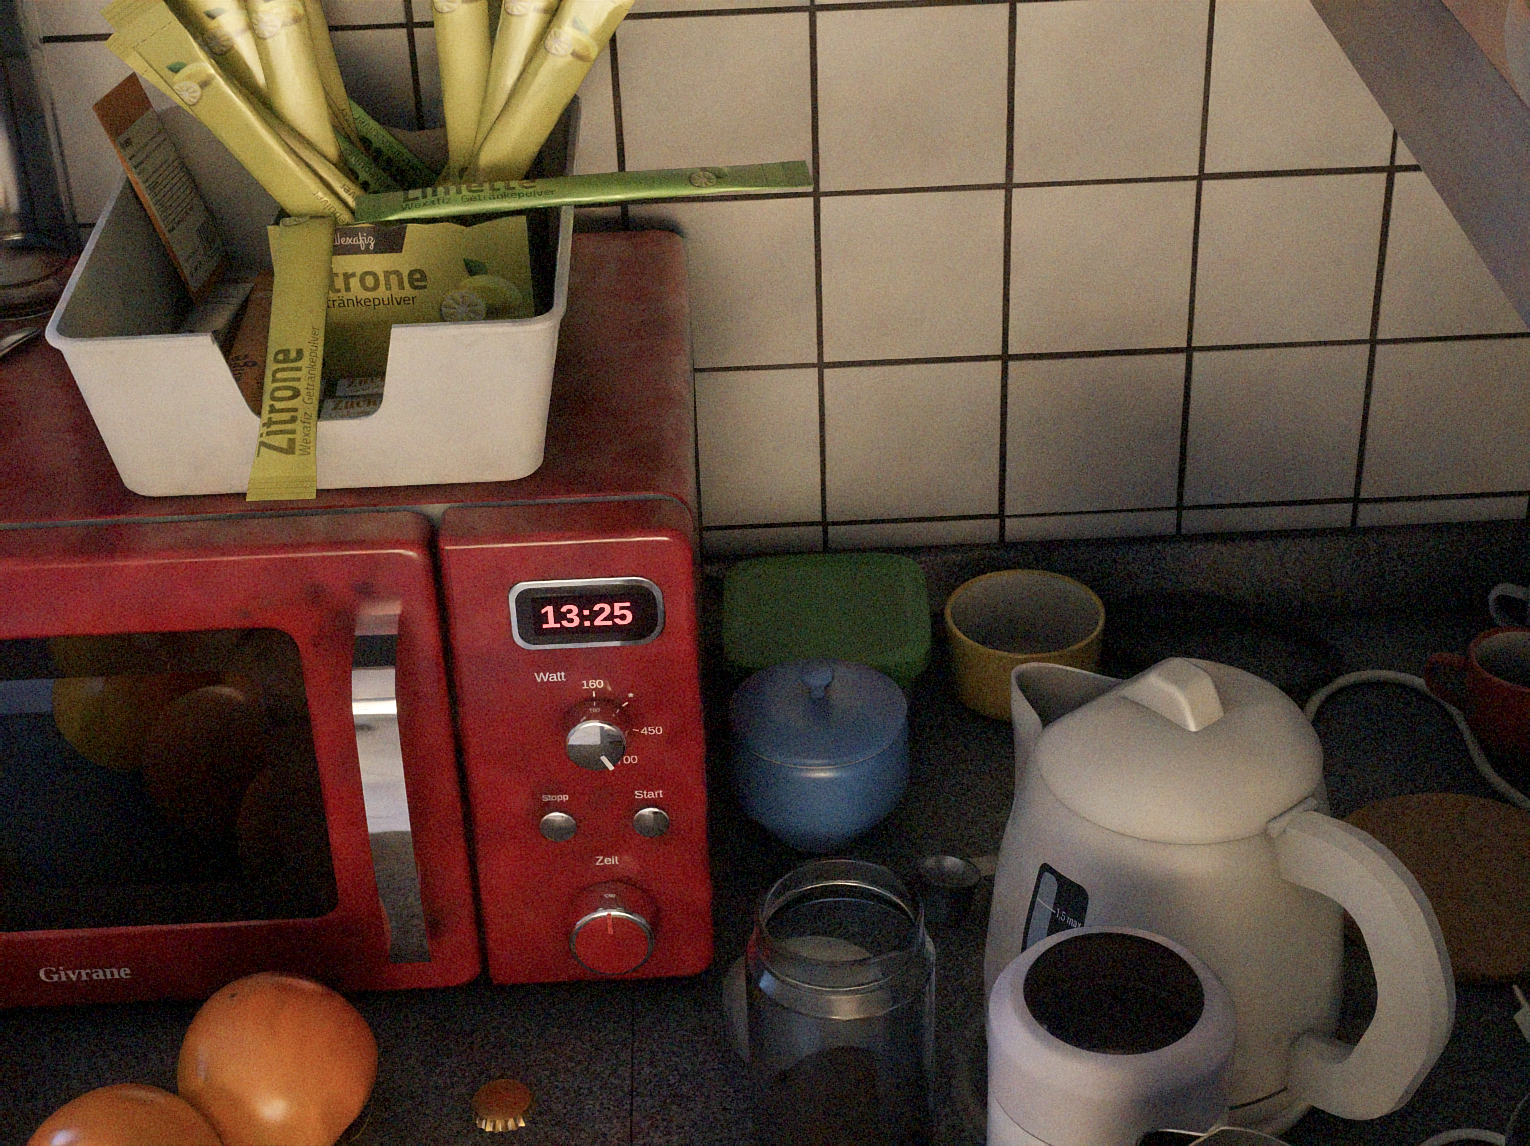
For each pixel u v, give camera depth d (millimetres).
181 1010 1173
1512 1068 1112
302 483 1018
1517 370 1377
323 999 1065
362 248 1111
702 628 1193
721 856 1259
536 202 1095
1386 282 1345
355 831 1106
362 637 1038
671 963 1154
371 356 1140
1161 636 1418
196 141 1230
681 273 1252
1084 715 1038
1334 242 1332
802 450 1389
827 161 1297
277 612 1044
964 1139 1085
